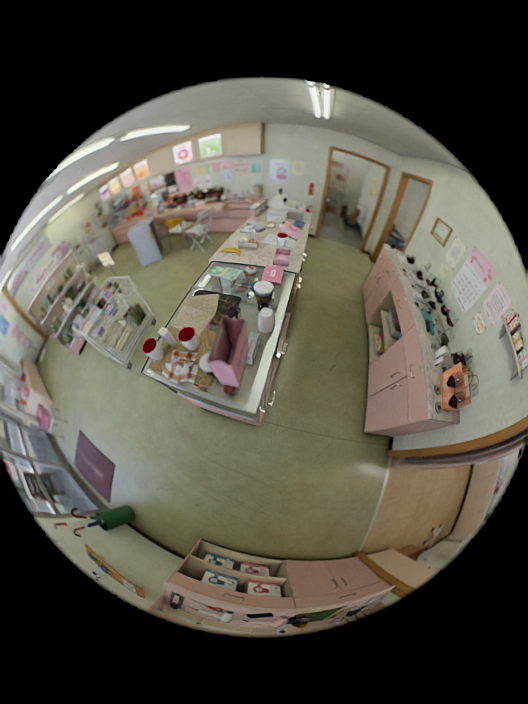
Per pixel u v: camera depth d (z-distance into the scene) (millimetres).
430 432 836
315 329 1939
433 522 648
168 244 3058
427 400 682
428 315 890
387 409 1095
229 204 2471
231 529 1027
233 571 568
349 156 2059
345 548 839
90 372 1687
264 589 407
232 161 1786
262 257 1107
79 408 1440
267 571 669
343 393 1602
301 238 1267
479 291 433
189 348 728
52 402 1379
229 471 1296
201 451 1369
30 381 978
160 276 2479
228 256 1122
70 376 1642
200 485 1222
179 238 3154
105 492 1007
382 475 1193
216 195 2447
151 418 1482
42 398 1139
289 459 1345
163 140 858
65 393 1508
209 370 651
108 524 553
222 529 1022
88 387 1587
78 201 1220
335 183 3114
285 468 1309
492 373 335
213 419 1505
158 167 1631
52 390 1495
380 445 1340
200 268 2500
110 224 2896
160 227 3082
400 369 1053
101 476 1094
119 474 1163
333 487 1200
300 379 1676
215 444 1403
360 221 3359
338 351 1812
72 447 1167
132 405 1529
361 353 1800
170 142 1092
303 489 1213
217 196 2554
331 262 2588
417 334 898
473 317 538
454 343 764
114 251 3445
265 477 1275
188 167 1868
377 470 1226
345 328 1952
